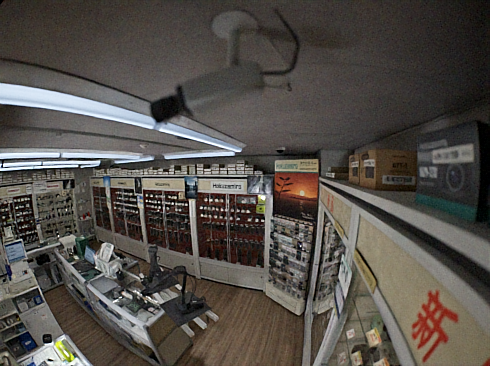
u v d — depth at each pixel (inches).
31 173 94.45
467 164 6.05
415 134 28.75
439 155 9.28
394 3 4.83
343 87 19.30
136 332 49.02
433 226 7.69
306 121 37.42
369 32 8.63
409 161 21.80
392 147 40.82
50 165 92.39
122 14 6.54
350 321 29.03
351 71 15.16
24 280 30.05
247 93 9.46
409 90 15.30
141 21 7.92
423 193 11.81
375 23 7.44
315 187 85.97
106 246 71.80
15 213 72.52
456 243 5.21
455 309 4.10
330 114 31.01
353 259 26.82
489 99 6.39
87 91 13.96
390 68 12.44
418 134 27.55
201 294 112.85
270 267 108.80
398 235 13.45
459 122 14.35
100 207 168.35
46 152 39.47
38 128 19.77
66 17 3.94
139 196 142.83
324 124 38.70
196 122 37.50
